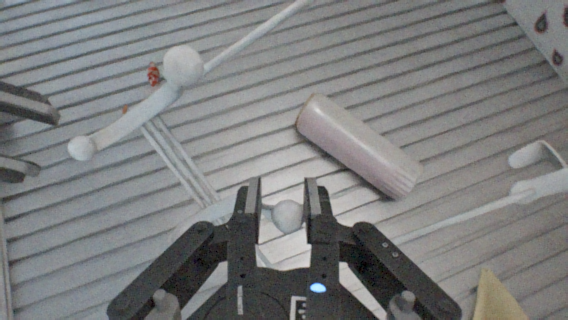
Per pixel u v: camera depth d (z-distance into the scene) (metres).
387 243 0.148
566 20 0.604
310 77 0.624
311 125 0.521
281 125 0.584
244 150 0.564
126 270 0.498
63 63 0.617
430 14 0.695
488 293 0.485
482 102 0.632
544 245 0.522
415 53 0.664
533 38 0.674
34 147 0.553
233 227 0.159
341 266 0.511
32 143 0.555
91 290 0.475
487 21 0.694
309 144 0.573
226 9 0.679
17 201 0.518
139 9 0.672
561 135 0.598
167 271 0.135
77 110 0.581
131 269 0.499
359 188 0.559
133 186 0.534
